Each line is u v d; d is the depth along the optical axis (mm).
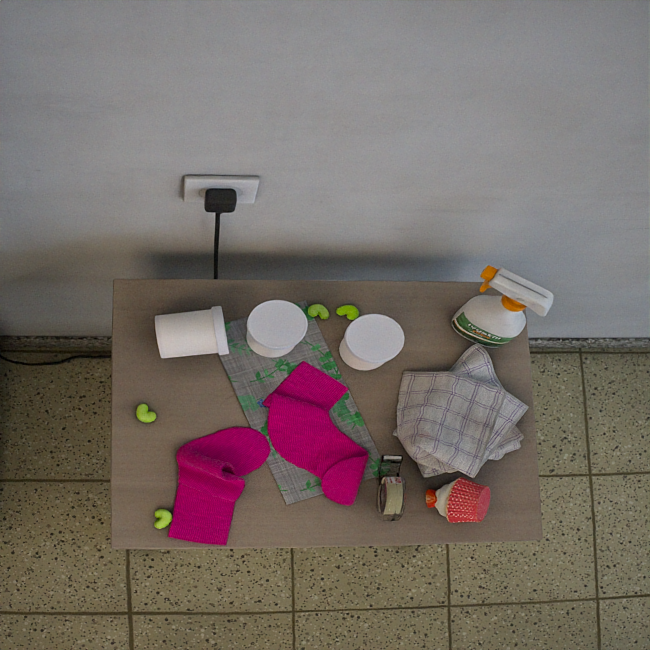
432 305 1556
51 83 1043
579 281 1831
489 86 1076
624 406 2325
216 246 1512
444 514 1438
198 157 1249
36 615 2061
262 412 1481
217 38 965
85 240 1547
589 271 1770
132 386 1473
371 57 1010
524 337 1558
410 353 1532
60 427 2175
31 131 1158
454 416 1473
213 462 1413
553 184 1360
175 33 953
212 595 2113
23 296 1847
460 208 1448
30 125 1142
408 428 1453
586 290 1892
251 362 1500
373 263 1699
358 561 2166
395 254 1653
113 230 1506
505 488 1491
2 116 1115
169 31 948
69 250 1593
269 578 2136
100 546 2116
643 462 2294
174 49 983
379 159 1269
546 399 2309
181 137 1190
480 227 1530
